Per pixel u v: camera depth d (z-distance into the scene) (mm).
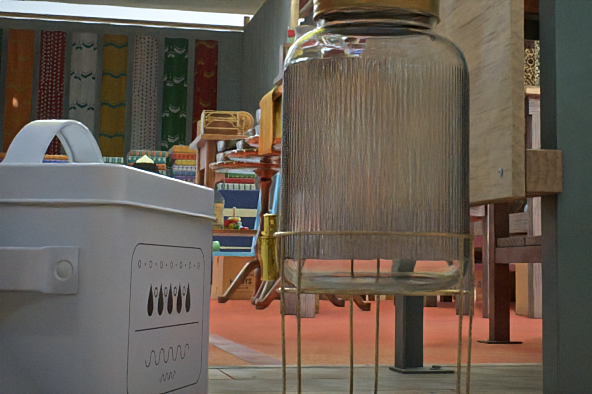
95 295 730
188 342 888
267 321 3114
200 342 920
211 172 5400
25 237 739
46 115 11452
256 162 4676
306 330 2660
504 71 1099
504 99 1095
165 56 11815
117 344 738
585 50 1121
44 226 738
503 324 2257
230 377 1463
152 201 804
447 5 1275
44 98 11503
